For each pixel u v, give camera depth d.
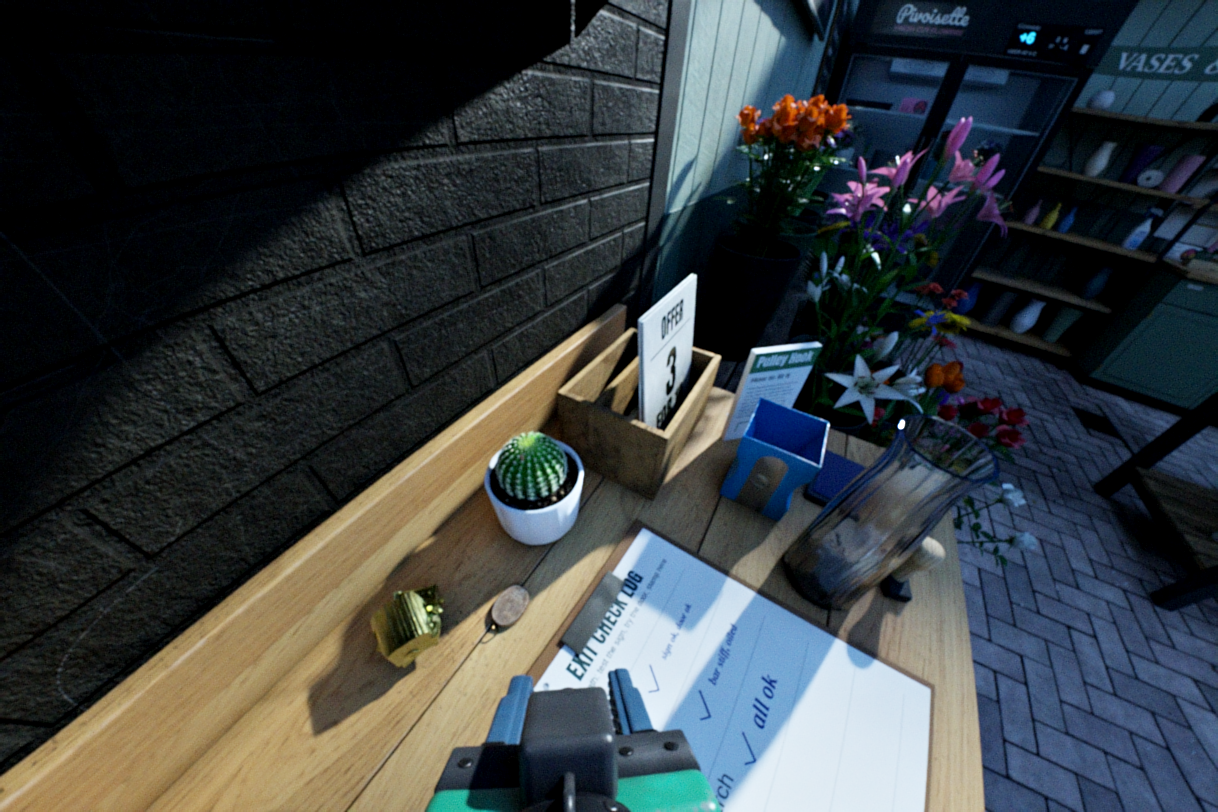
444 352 0.350
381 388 0.304
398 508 0.331
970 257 2.278
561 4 0.304
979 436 0.668
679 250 0.840
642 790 0.087
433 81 0.242
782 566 0.376
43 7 0.104
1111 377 2.180
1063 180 2.164
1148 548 1.324
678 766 0.096
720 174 0.896
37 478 0.143
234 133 0.166
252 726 0.250
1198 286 1.729
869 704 0.276
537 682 0.288
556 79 0.336
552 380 0.494
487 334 0.393
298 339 0.233
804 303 1.892
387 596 0.337
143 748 0.192
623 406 0.479
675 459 0.468
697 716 0.272
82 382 0.149
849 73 2.288
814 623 0.328
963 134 0.485
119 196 0.139
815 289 0.914
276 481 0.252
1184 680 0.946
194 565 0.219
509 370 0.451
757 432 0.450
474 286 0.352
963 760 0.246
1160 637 1.049
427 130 0.253
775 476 0.379
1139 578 1.225
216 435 0.209
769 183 0.766
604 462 0.443
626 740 0.109
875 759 0.248
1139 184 1.827
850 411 0.698
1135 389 2.130
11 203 0.113
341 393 0.274
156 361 0.173
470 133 0.284
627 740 0.109
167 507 0.197
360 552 0.309
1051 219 2.164
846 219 1.387
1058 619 1.123
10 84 0.104
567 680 0.289
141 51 0.127
